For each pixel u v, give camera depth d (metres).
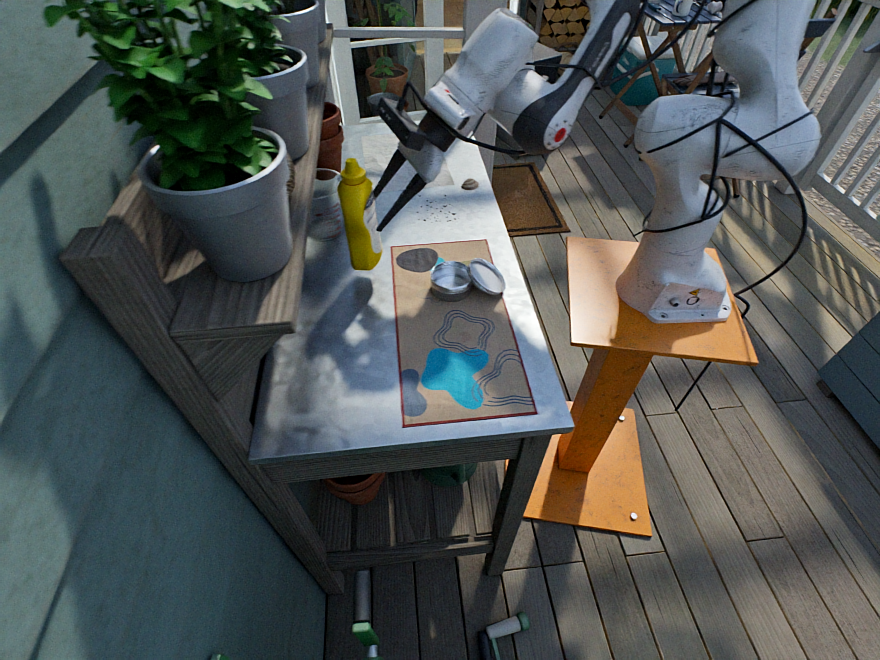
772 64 0.639
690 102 0.694
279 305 0.487
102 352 0.451
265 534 0.875
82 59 0.452
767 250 2.283
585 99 0.722
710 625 1.241
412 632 1.239
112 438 0.446
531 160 2.898
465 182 1.107
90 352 0.435
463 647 1.215
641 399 1.718
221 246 0.460
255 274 0.503
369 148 1.249
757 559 1.349
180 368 0.507
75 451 0.401
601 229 2.414
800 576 1.316
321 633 1.218
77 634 0.389
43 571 0.354
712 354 0.863
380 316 0.832
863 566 1.332
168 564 0.534
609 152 2.953
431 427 0.681
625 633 1.231
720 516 1.431
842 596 1.282
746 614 1.256
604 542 1.385
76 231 0.426
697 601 1.279
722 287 0.888
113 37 0.329
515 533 1.061
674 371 1.801
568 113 0.708
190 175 0.406
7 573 0.327
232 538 0.707
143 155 0.549
